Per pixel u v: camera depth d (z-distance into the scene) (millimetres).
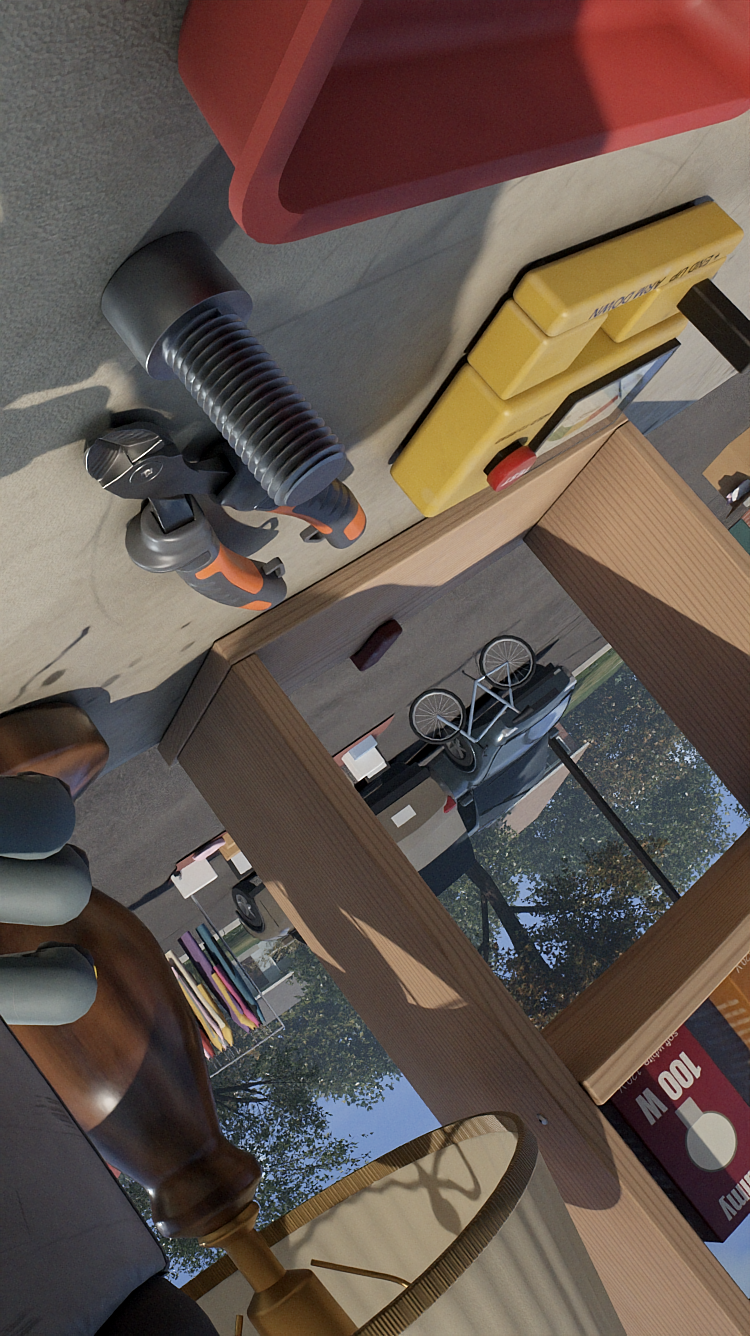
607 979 647
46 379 290
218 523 455
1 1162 82
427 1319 321
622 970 641
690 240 487
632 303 497
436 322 429
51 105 213
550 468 716
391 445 517
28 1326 72
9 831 171
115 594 447
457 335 456
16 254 242
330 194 221
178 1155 424
